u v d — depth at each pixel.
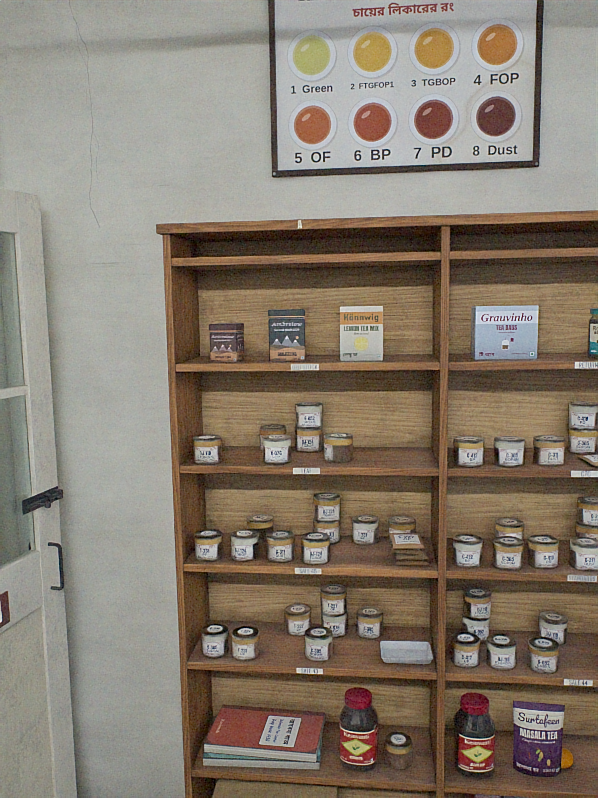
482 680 1.886
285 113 2.012
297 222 1.765
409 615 2.164
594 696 2.132
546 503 2.072
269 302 2.087
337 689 2.222
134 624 2.281
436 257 1.756
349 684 2.216
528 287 1.998
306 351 2.093
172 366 1.865
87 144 2.094
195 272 2.074
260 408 2.132
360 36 1.962
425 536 2.126
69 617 2.303
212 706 2.279
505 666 1.902
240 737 2.069
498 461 1.840
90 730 2.349
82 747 2.360
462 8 1.923
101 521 2.247
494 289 2.009
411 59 1.955
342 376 2.091
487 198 1.987
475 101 1.951
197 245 2.089
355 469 1.850
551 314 2.001
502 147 1.958
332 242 2.043
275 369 1.839
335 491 2.139
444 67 1.948
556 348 2.011
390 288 2.042
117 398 2.187
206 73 2.029
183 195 2.082
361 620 2.095
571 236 1.967
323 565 1.912
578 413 1.949
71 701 2.343
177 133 2.060
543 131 1.947
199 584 2.115
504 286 2.005
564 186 1.960
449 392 2.062
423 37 1.944
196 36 2.019
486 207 1.990
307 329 2.084
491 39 1.925
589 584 2.089
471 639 1.937
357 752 1.988
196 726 2.078
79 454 2.225
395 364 1.802
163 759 2.332
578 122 1.934
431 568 1.877
